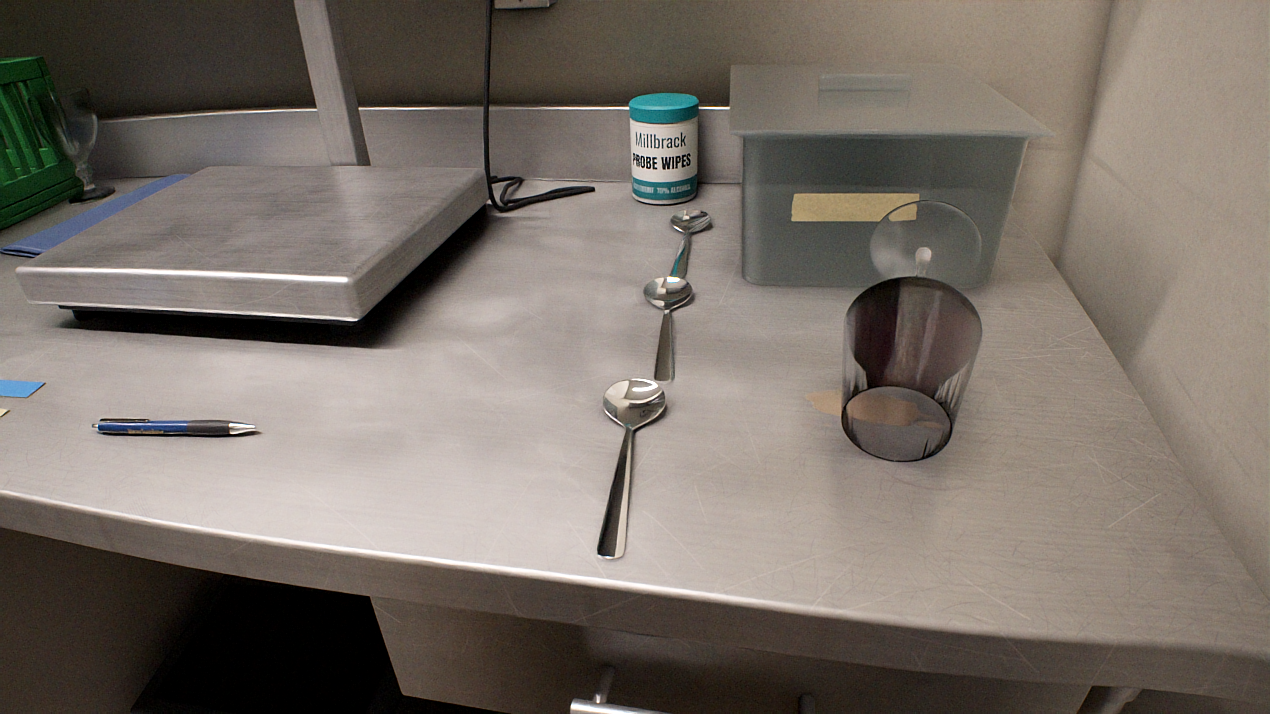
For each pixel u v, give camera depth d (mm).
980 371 567
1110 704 431
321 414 557
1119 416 508
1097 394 533
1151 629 354
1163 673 356
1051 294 672
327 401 572
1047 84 870
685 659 469
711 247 803
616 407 540
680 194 921
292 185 831
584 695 511
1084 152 897
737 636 402
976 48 868
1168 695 606
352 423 545
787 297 690
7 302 777
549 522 445
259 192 816
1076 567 394
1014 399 533
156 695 1066
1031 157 920
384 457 508
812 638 391
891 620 374
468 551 428
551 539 433
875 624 376
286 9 1012
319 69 850
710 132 957
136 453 524
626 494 455
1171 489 441
